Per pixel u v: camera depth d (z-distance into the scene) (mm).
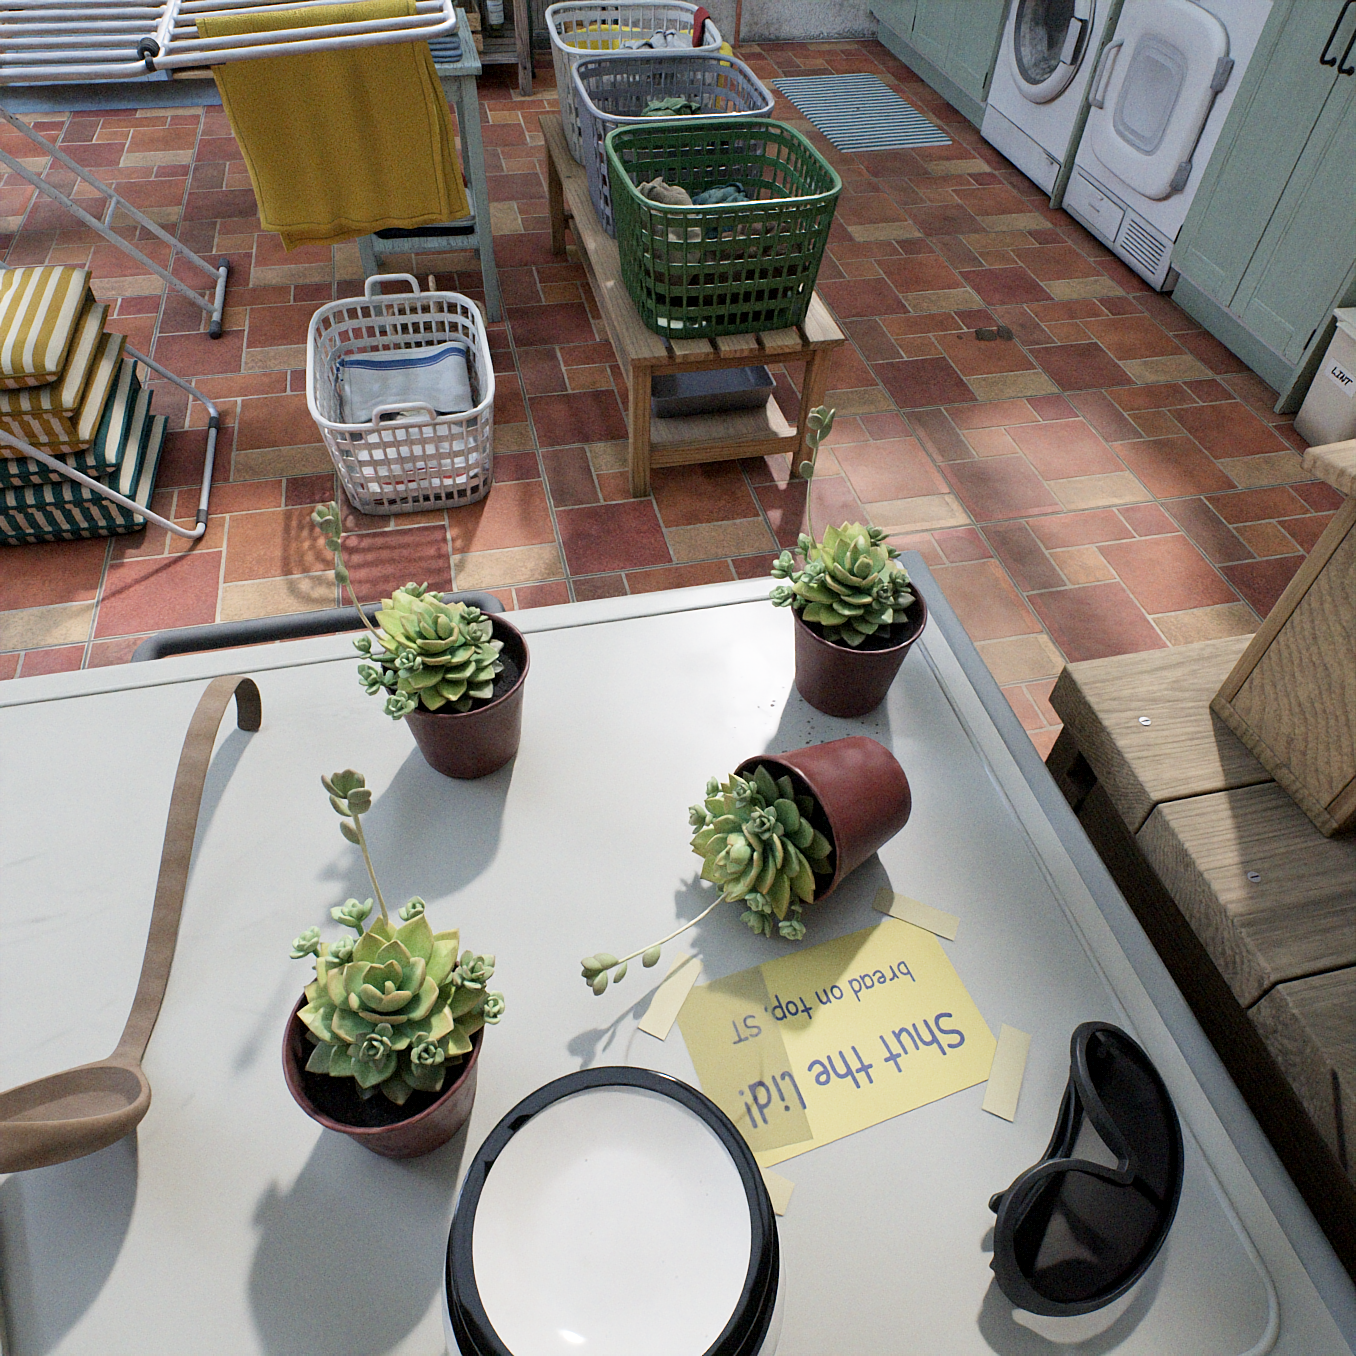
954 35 3718
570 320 2704
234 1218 470
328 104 1603
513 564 2037
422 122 1653
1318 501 2279
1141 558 2122
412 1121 427
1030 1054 536
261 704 663
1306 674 583
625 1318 350
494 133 3568
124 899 578
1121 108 2883
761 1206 366
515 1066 522
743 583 779
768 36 4360
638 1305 353
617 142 1980
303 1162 487
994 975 566
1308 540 2183
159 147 3378
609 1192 377
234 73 1540
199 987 545
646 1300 354
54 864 592
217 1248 461
